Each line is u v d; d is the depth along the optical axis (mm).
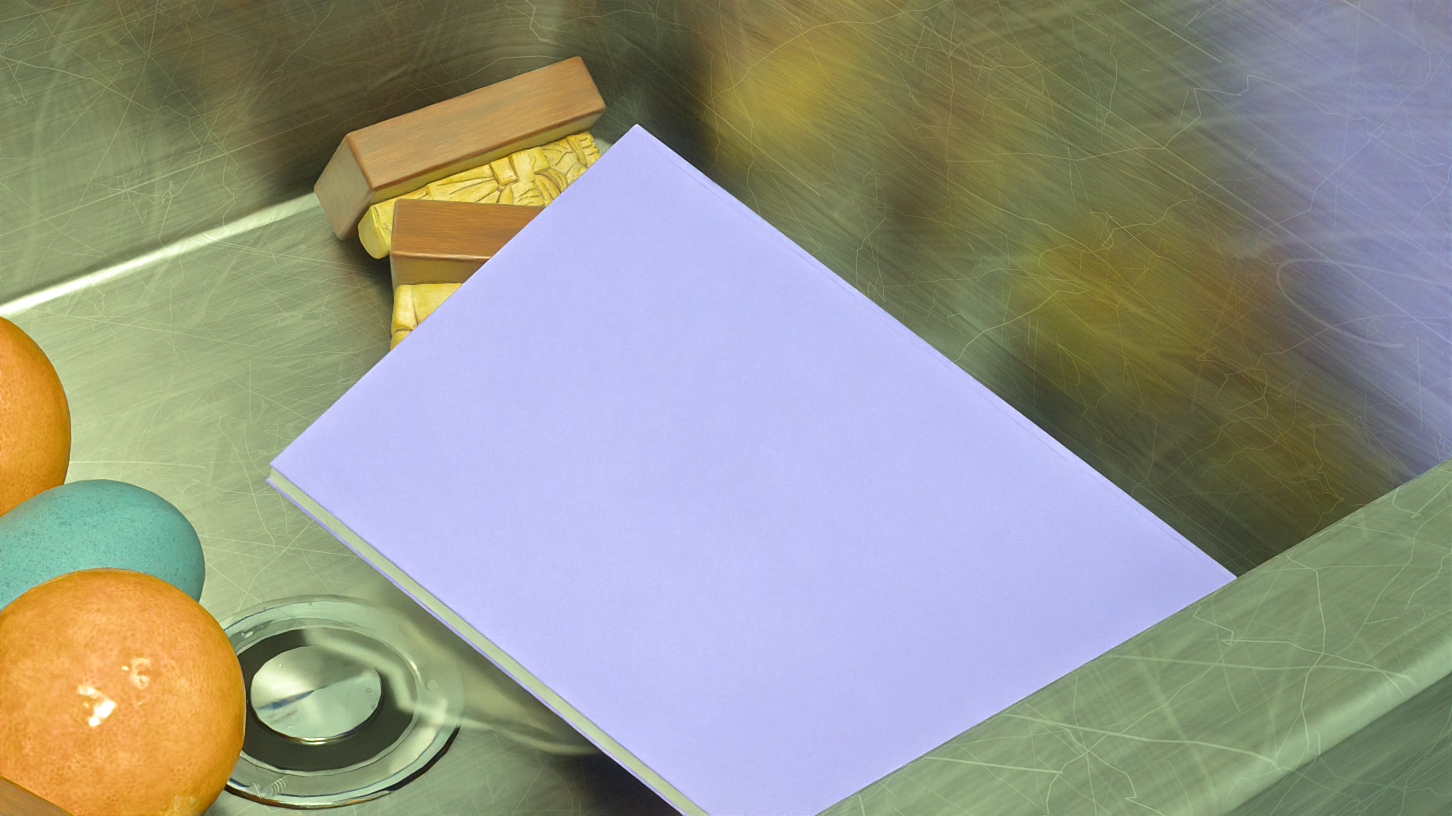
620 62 1054
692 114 1030
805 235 998
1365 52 763
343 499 736
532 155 1022
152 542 808
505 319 781
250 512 897
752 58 989
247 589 869
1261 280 824
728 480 772
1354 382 807
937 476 791
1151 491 894
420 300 952
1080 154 869
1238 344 840
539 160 1022
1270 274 820
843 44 945
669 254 809
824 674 746
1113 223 867
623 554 750
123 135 968
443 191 1003
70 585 752
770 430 784
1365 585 496
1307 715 466
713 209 822
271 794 800
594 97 1024
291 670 838
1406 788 500
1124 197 859
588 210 810
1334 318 805
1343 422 816
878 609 762
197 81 977
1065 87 865
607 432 769
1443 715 492
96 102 953
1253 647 481
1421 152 759
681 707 729
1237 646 481
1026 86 879
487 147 1000
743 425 783
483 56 1058
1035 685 762
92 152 963
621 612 740
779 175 999
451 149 994
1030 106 880
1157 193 847
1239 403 848
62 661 732
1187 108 825
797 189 993
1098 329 889
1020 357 925
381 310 987
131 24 946
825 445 787
